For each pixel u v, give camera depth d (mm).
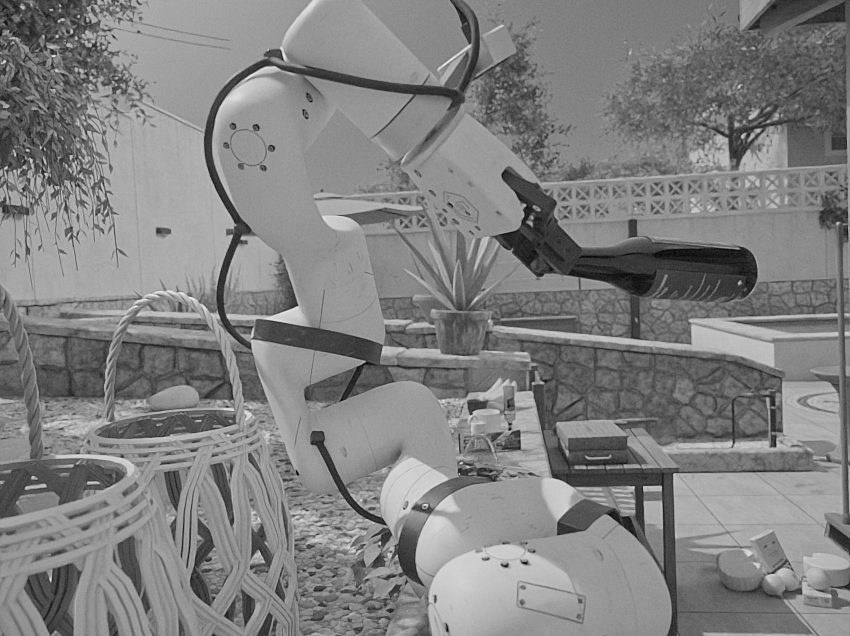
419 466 672
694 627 2401
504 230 603
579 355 4728
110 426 840
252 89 544
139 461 724
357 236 676
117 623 465
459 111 578
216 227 12189
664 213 11419
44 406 3185
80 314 5122
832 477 4020
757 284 11225
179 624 605
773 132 15602
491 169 572
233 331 727
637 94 13721
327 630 1088
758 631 2355
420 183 630
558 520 558
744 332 8275
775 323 10334
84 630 443
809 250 11138
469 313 3209
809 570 2557
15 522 437
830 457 4333
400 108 556
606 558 497
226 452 764
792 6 2761
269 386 714
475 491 602
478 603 461
